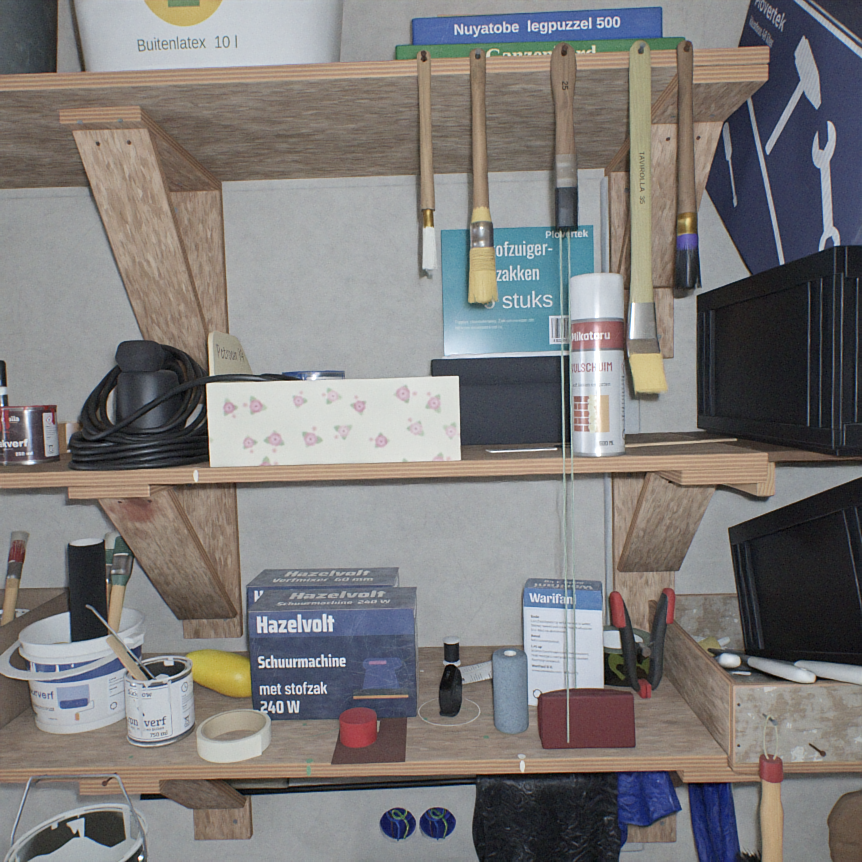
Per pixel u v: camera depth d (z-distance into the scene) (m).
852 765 0.828
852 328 0.748
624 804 1.040
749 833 1.234
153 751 0.888
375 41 1.153
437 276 1.177
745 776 0.845
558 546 1.205
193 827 1.250
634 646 0.990
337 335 1.186
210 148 1.009
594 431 0.825
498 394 1.029
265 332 1.188
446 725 0.933
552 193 1.165
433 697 1.019
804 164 0.833
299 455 0.831
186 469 0.827
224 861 1.253
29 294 1.190
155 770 0.852
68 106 0.850
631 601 1.164
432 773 0.847
